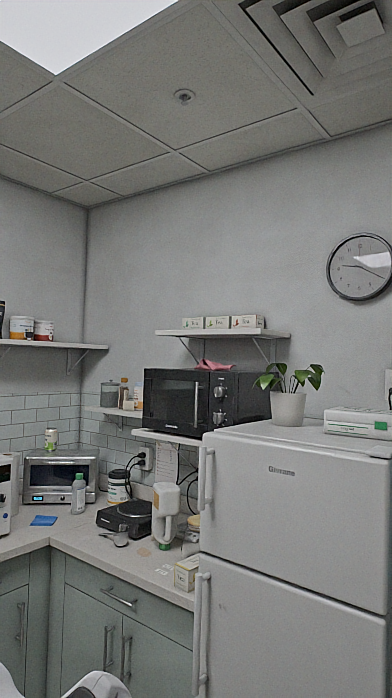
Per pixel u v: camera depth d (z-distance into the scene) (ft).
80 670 5.805
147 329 7.955
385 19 3.880
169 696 4.890
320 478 3.721
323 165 6.066
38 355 8.239
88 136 6.155
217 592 4.295
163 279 7.771
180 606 4.689
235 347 6.807
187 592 4.731
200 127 5.825
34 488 7.344
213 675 4.283
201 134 6.004
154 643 5.054
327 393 5.899
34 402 8.180
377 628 3.399
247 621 4.083
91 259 8.989
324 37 4.028
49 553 6.268
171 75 4.778
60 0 3.786
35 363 8.190
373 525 3.448
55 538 6.046
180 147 6.390
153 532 5.799
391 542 3.466
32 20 4.022
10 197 7.777
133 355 8.143
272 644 3.922
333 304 5.900
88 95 5.191
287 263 6.333
